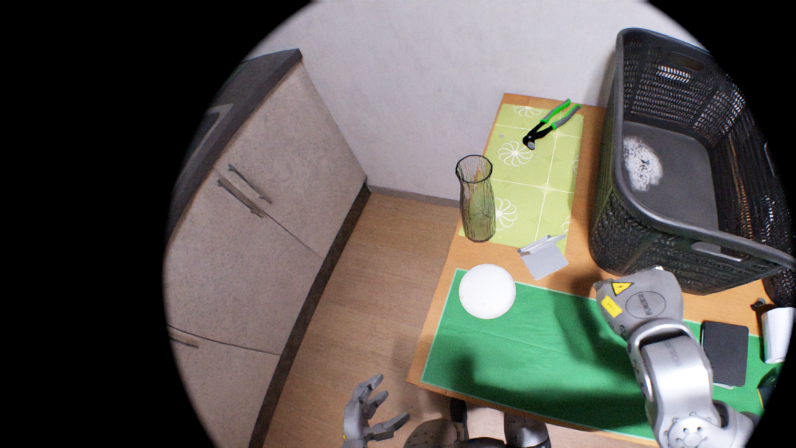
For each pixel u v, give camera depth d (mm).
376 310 1409
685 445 195
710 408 192
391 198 1681
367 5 704
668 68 668
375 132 1225
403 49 830
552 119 804
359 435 494
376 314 1401
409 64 878
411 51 832
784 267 356
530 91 871
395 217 1625
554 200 689
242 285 935
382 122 1158
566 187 703
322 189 1244
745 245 332
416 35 778
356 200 1577
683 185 684
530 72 810
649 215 356
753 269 399
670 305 248
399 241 1559
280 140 954
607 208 466
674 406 196
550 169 728
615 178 383
